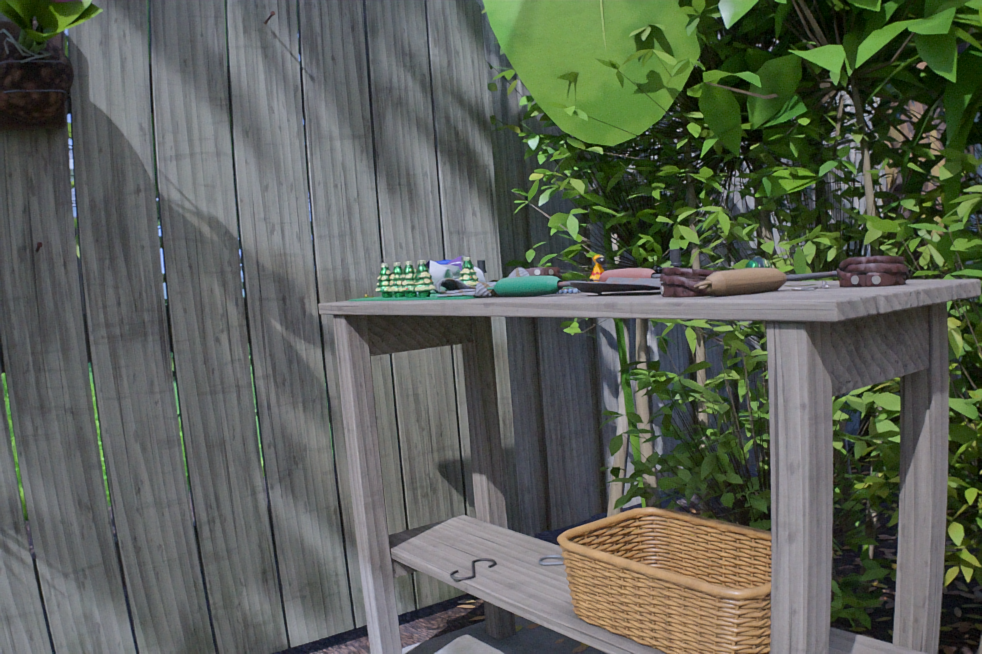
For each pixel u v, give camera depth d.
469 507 1.872
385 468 1.747
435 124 1.786
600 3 1.510
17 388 1.319
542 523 2.282
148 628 1.459
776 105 1.440
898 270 0.865
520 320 2.210
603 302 0.943
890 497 1.316
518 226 2.195
